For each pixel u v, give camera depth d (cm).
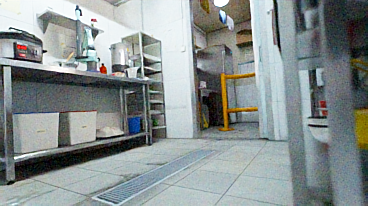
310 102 202.6
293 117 49.5
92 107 239.9
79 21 195.4
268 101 227.1
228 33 536.0
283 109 219.0
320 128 82.2
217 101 470.1
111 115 263.3
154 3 317.7
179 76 292.4
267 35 227.1
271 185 98.5
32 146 144.5
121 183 115.1
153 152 198.8
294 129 49.4
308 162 68.1
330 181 50.6
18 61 129.5
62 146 164.3
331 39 36.6
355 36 58.2
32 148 144.5
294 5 53.2
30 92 185.1
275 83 223.1
